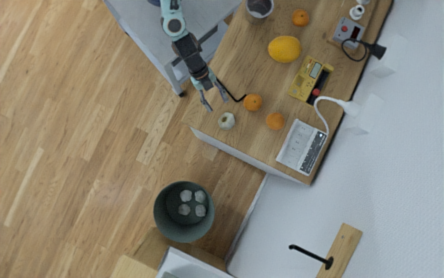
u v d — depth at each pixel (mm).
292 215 1158
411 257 490
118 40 1928
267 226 1406
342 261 658
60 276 1888
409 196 569
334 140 1101
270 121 1037
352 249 659
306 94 1071
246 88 1084
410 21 909
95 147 1911
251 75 1086
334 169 982
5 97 1904
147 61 1930
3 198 1890
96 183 1906
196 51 847
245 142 1080
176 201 1911
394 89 825
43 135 1905
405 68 814
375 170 736
